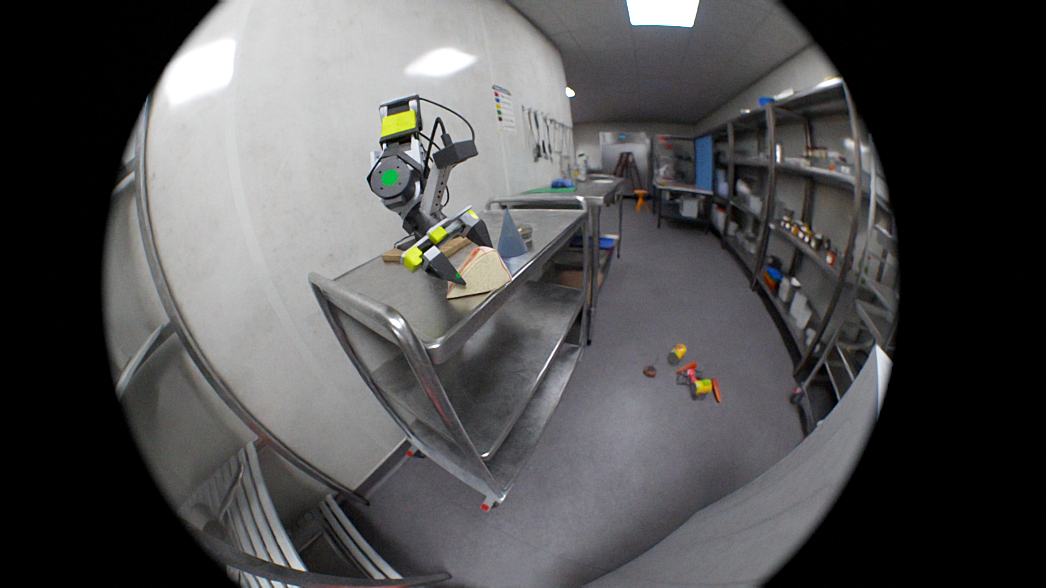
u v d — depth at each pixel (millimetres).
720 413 716
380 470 736
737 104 1632
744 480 373
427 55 626
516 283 410
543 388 948
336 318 597
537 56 1332
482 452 430
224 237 285
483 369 663
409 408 554
